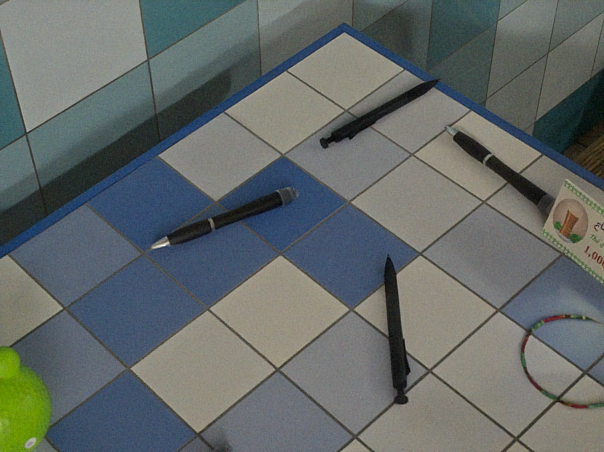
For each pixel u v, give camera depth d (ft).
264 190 3.466
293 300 3.182
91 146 3.879
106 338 3.122
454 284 3.196
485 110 3.660
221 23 4.014
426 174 3.482
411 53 5.035
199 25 3.937
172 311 3.174
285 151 3.574
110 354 3.086
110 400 2.989
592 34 6.276
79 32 3.557
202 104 4.183
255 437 2.896
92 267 3.293
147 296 3.213
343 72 3.810
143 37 3.772
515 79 5.906
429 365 3.019
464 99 3.699
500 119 3.630
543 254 3.254
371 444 2.869
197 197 3.459
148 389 3.006
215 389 2.997
